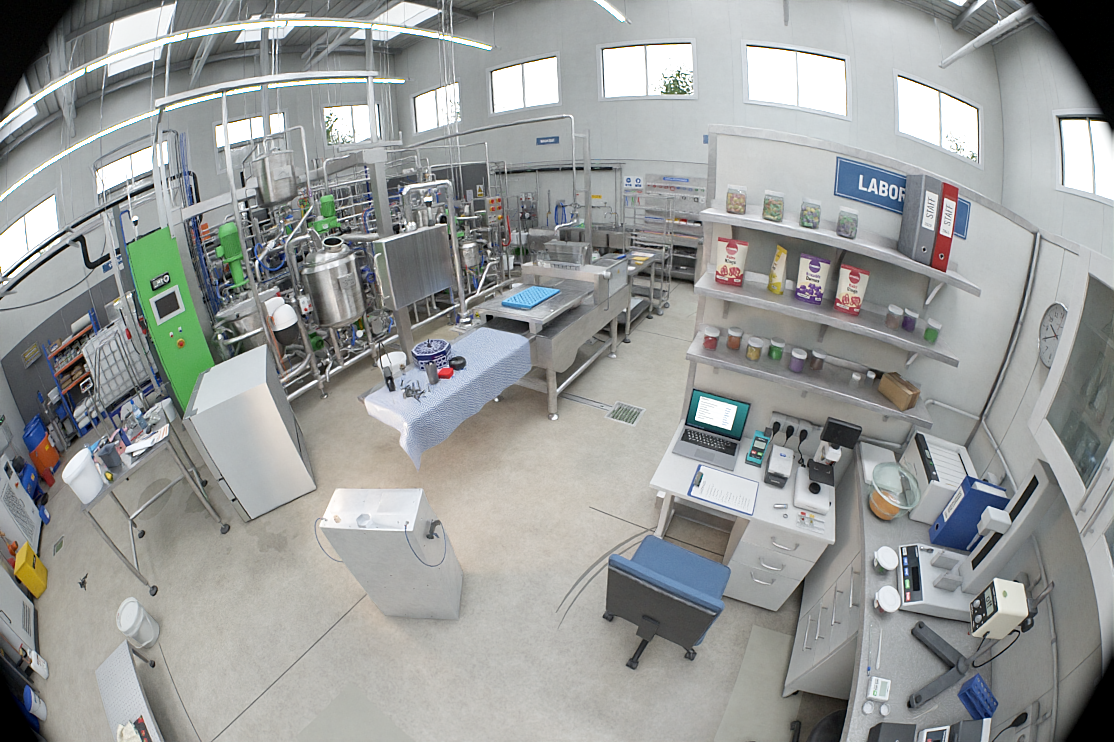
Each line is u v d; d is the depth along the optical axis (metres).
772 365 1.474
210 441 1.924
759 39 3.851
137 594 1.446
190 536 2.071
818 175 1.130
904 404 1.117
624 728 1.294
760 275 1.486
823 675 1.048
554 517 2.447
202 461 2.876
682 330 4.904
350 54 6.250
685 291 6.349
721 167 1.344
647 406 3.467
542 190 7.638
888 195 0.983
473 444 3.113
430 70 7.152
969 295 0.909
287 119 5.830
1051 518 0.393
